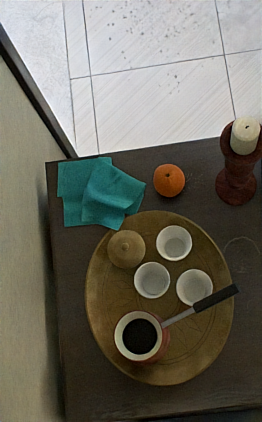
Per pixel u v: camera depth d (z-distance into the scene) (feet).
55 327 3.850
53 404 3.528
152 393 3.429
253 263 3.553
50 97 5.981
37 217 3.780
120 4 6.169
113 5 6.175
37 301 3.492
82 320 3.572
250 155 2.955
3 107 3.344
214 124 5.743
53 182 3.805
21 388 2.953
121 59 6.014
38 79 6.043
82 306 3.593
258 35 5.929
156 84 5.907
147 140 5.772
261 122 5.701
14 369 2.885
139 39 6.048
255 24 5.961
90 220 3.697
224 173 3.666
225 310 3.473
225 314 3.466
